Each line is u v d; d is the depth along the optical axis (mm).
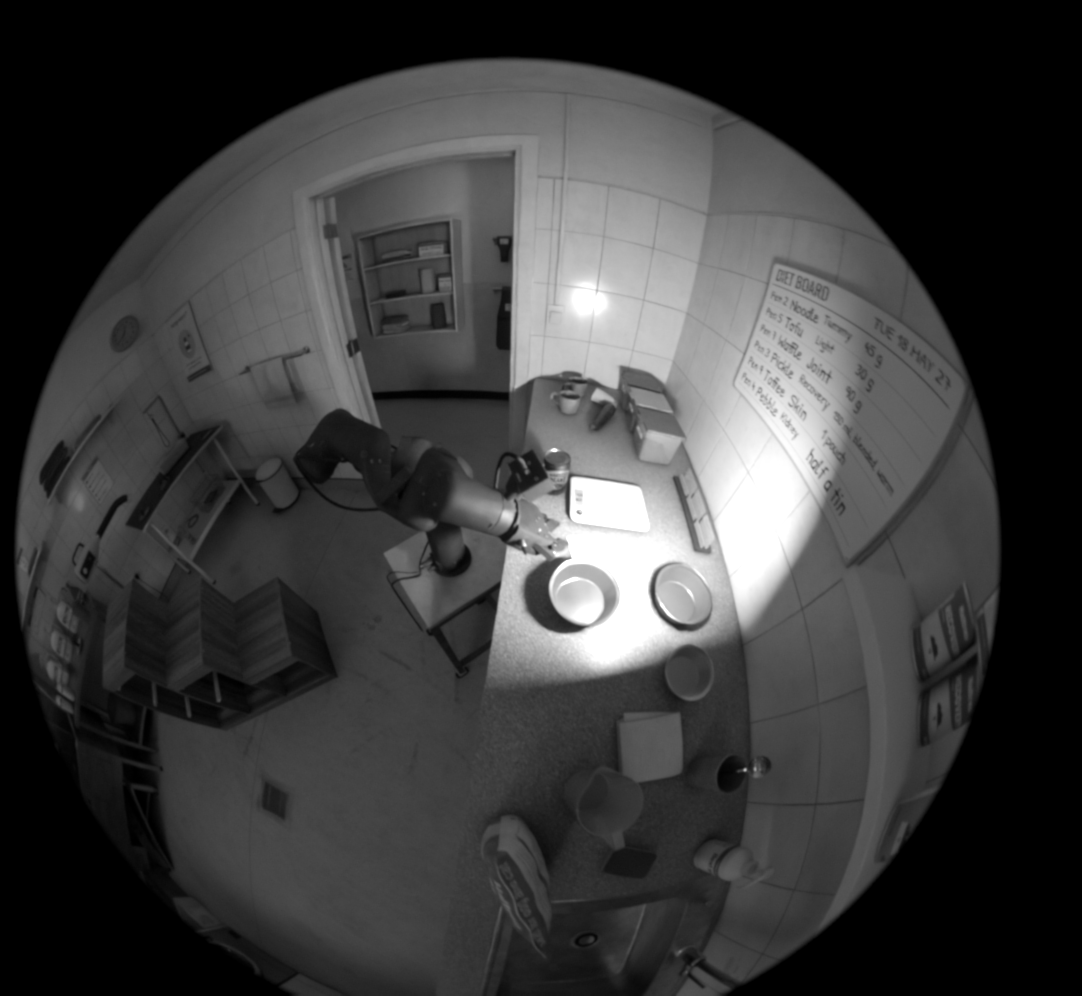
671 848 338
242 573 1680
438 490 405
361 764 1120
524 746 488
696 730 484
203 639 756
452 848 914
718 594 664
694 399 916
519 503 533
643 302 886
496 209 1273
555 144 334
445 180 1017
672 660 573
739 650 576
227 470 2026
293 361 1219
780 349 405
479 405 2783
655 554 731
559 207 602
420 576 870
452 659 1099
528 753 481
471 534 958
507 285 1863
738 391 621
